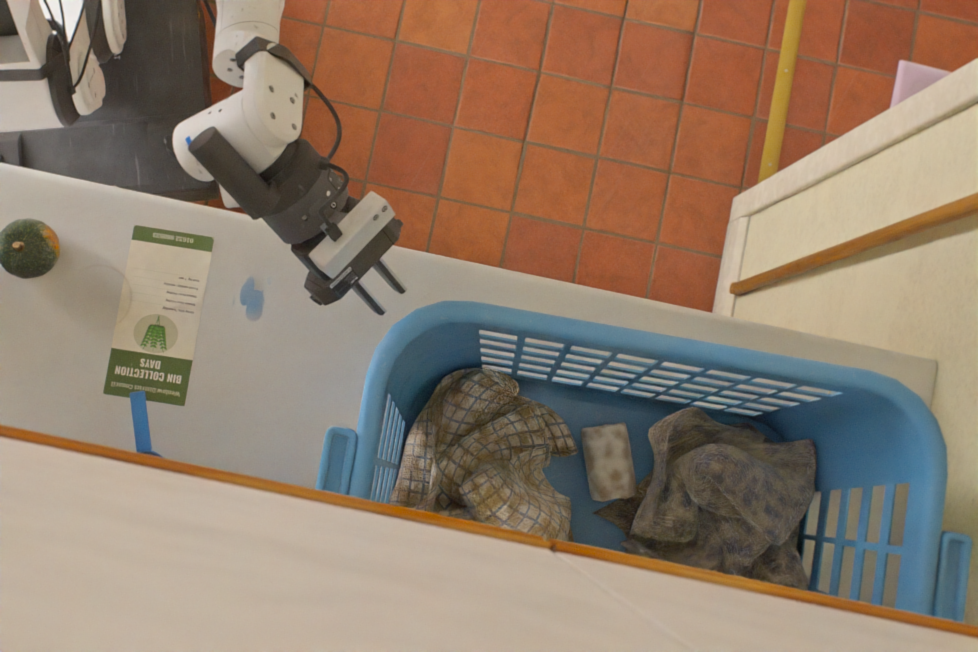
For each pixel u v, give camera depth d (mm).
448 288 1345
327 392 1325
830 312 1719
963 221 1373
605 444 1275
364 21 2317
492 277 1348
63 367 1315
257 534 529
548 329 1103
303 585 410
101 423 1310
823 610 747
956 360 1320
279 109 1041
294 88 1072
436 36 2321
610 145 2310
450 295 1344
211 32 2301
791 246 1948
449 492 1282
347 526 651
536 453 1282
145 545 426
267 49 1054
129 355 1319
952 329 1344
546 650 380
